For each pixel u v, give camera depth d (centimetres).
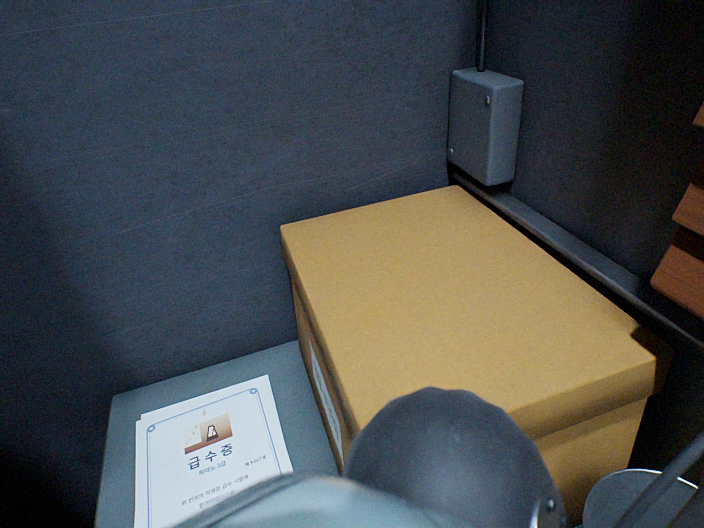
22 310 44.6
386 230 45.1
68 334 47.0
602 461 33.0
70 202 42.2
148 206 44.5
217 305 51.1
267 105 44.4
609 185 35.9
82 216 43.0
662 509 28.7
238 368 53.0
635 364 28.8
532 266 38.1
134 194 43.7
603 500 28.6
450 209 47.5
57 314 45.9
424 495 9.7
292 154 47.1
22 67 37.1
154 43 39.4
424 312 34.5
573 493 33.6
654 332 32.6
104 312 47.3
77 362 48.5
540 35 39.9
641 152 32.7
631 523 12.8
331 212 51.1
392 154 50.6
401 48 46.3
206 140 43.8
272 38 42.2
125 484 42.1
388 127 49.2
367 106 47.6
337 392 31.7
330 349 32.1
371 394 28.5
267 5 41.0
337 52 44.5
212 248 48.3
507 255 39.8
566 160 39.6
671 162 30.8
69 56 37.8
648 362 29.0
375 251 42.1
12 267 42.8
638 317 33.6
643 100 31.9
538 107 41.7
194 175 44.8
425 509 8.5
